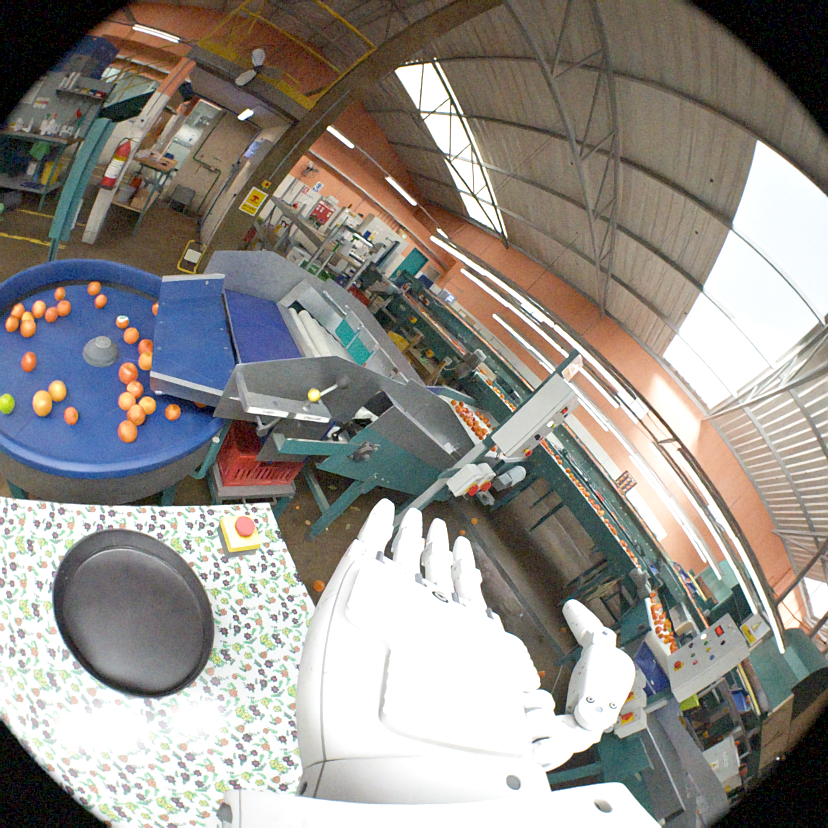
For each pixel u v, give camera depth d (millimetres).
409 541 156
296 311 1417
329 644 61
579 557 4607
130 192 1780
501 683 64
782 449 3182
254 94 1493
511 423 1277
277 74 1265
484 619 107
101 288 740
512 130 4525
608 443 7588
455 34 2478
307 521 1658
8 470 236
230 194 2862
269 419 803
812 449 2194
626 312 6743
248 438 1409
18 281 318
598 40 1172
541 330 4486
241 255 1047
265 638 432
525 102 3463
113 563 314
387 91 3921
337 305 1534
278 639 447
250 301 1169
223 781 161
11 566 133
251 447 1384
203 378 740
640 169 2879
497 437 1306
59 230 486
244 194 2269
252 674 359
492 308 10045
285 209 3047
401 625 72
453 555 184
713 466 5625
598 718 50
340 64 5207
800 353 1874
